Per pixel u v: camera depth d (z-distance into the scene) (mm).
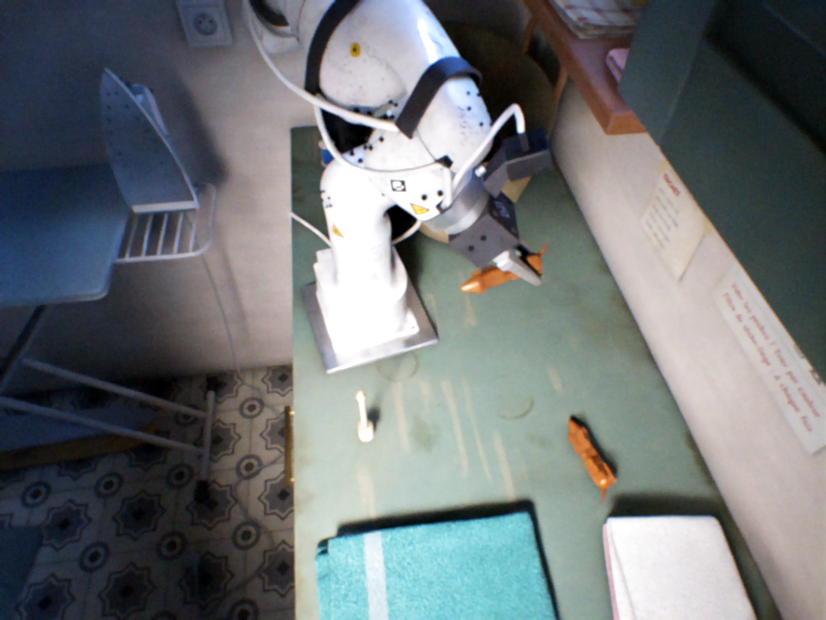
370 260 711
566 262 944
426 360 814
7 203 1044
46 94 1058
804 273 210
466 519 671
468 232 552
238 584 1440
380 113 532
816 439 539
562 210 1028
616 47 566
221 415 1749
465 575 612
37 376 1722
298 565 635
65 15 958
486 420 754
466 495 689
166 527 1532
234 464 1649
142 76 1059
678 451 731
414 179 501
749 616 577
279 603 1419
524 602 596
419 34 459
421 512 675
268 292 1581
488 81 1035
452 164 482
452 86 463
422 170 483
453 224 538
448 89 460
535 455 724
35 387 1764
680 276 734
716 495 695
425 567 616
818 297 205
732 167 243
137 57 1030
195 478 1620
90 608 1403
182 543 1506
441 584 606
